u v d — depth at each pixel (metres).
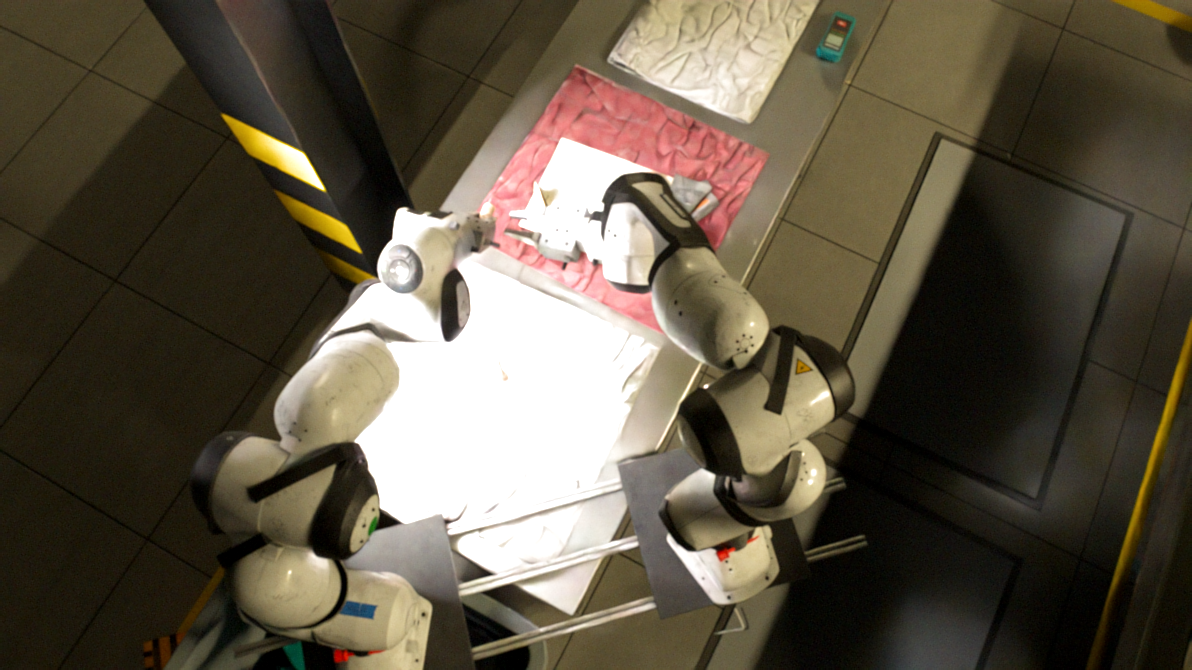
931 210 2.867
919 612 2.419
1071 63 3.093
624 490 1.658
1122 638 2.077
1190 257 2.824
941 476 2.564
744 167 1.938
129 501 2.519
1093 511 2.530
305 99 1.761
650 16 2.049
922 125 2.994
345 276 2.377
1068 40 3.128
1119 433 2.616
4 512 2.504
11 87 3.022
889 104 3.023
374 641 1.216
